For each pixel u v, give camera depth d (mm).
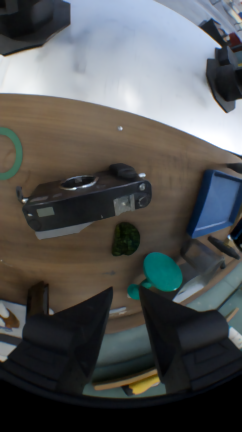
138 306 330
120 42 217
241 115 405
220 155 290
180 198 262
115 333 254
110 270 244
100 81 225
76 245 208
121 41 217
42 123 162
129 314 333
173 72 268
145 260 234
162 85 266
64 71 201
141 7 202
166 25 236
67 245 203
